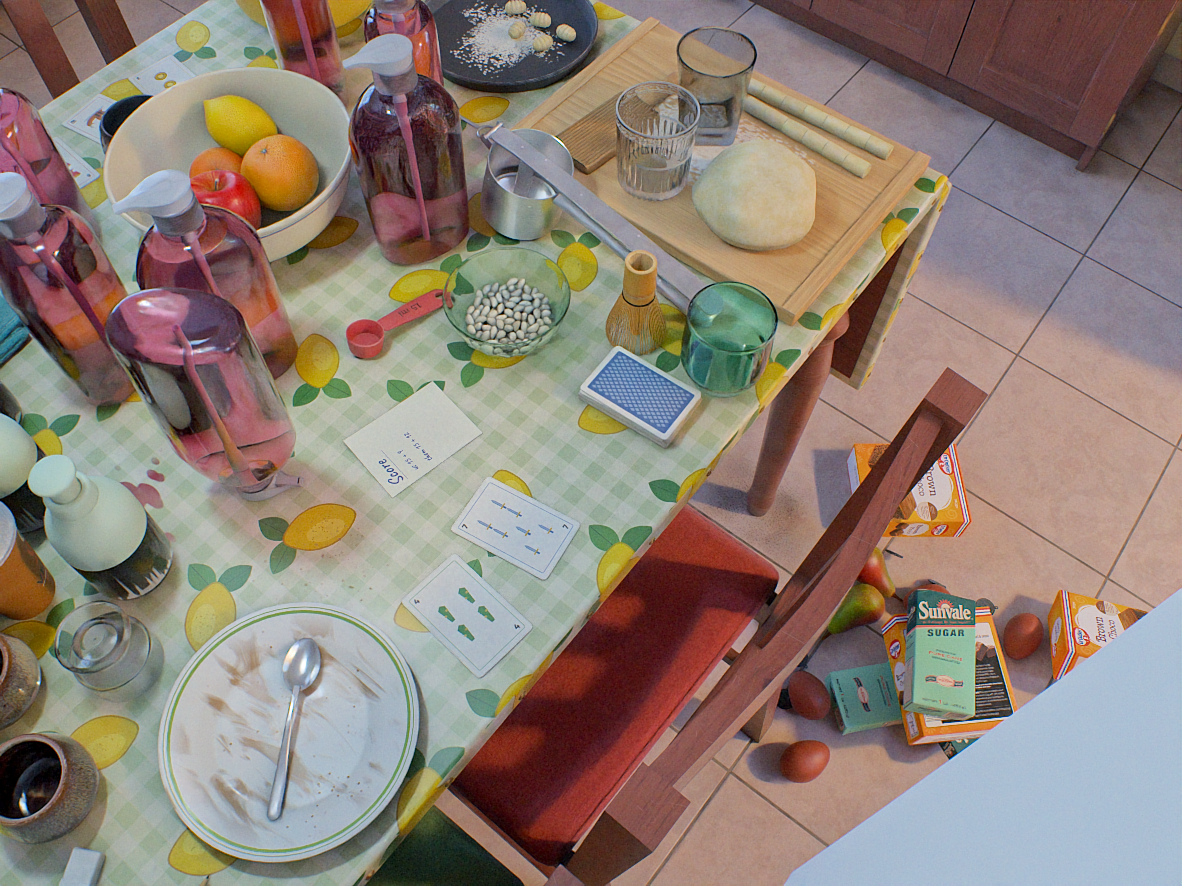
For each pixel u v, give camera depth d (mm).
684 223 1009
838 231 1006
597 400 901
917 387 1848
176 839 714
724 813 1451
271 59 1164
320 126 1024
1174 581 1649
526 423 904
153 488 864
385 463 879
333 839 700
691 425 905
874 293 1285
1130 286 1985
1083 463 1767
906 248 1197
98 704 765
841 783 1475
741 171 959
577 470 879
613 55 1142
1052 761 211
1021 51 2028
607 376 913
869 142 1056
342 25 1158
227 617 804
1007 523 1703
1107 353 1896
